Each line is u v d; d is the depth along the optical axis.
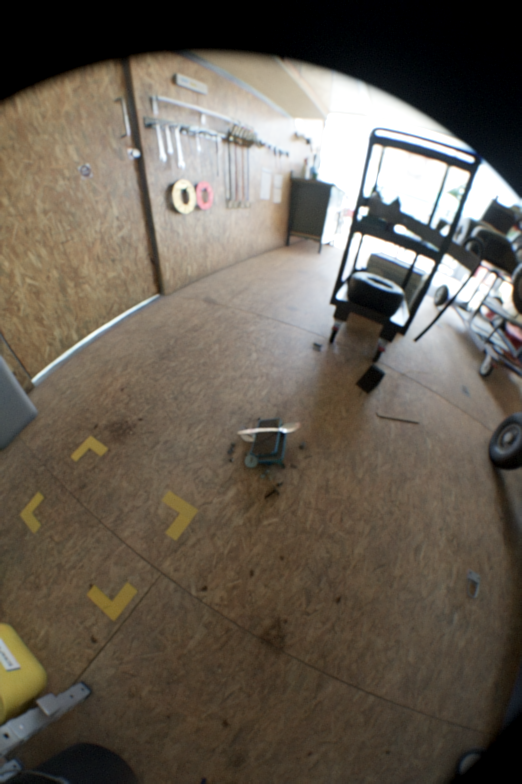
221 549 0.556
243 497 0.622
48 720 0.226
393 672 0.345
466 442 0.654
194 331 1.056
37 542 0.579
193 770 0.276
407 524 0.535
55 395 0.895
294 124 0.928
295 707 0.345
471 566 0.431
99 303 1.025
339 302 0.786
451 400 0.775
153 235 0.987
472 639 0.324
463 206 0.240
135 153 0.574
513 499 0.500
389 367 0.887
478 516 0.502
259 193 1.319
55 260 0.712
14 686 0.276
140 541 0.577
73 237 0.702
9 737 0.151
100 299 1.015
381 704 0.308
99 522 0.607
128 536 0.584
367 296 0.716
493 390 0.819
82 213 0.653
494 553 0.428
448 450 0.643
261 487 0.633
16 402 0.722
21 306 0.717
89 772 0.206
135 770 0.272
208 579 0.521
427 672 0.320
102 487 0.661
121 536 0.585
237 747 0.305
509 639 0.276
